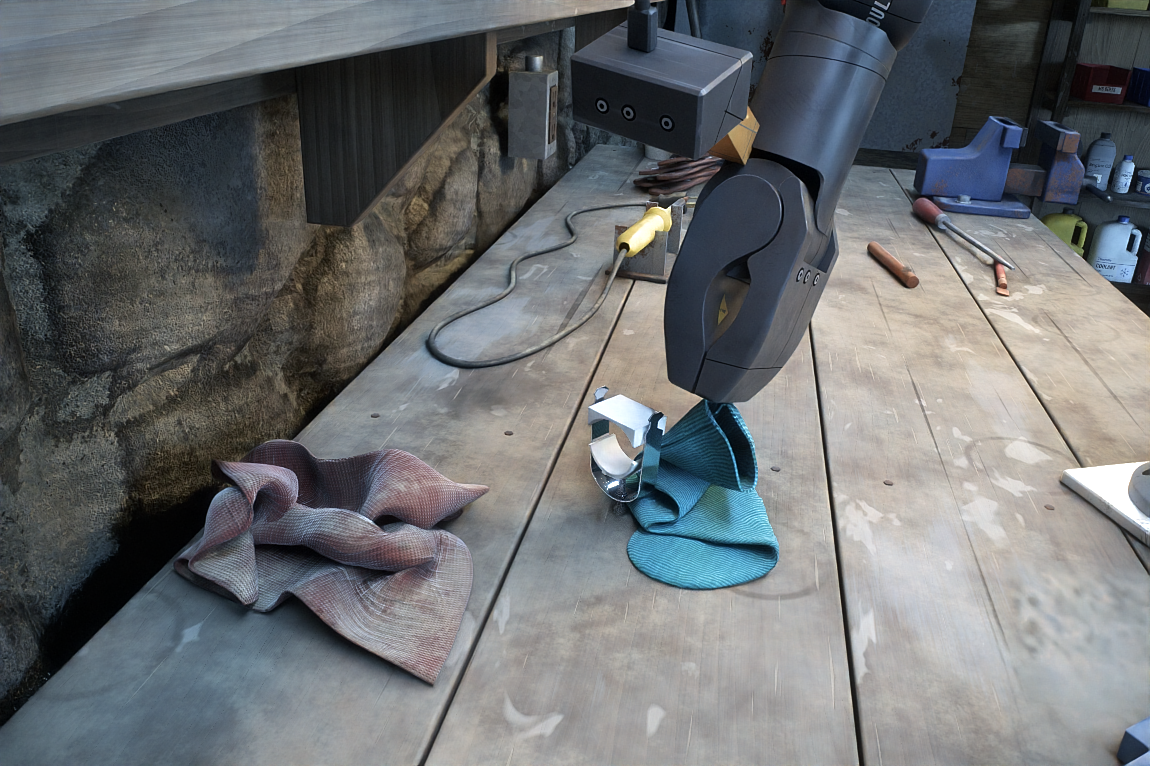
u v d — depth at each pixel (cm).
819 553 52.3
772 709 40.9
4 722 39.6
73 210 42.1
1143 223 379.7
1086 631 46.6
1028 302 96.7
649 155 162.0
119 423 48.5
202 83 19.9
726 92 37.4
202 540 46.0
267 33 22.2
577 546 52.0
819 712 40.8
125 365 47.4
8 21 14.3
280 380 66.1
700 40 39.1
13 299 40.5
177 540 53.8
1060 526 56.0
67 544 46.2
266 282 59.2
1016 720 40.7
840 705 41.3
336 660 42.6
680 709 40.7
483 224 110.5
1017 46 363.0
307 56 24.3
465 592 47.5
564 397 70.0
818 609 47.6
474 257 110.9
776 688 42.1
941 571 51.1
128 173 45.2
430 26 33.2
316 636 44.0
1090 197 347.9
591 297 91.7
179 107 42.9
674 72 36.9
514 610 46.6
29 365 42.2
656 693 41.5
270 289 59.9
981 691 42.4
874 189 146.9
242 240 55.7
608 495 54.7
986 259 111.6
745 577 49.4
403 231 87.7
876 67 46.6
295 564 48.9
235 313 55.9
